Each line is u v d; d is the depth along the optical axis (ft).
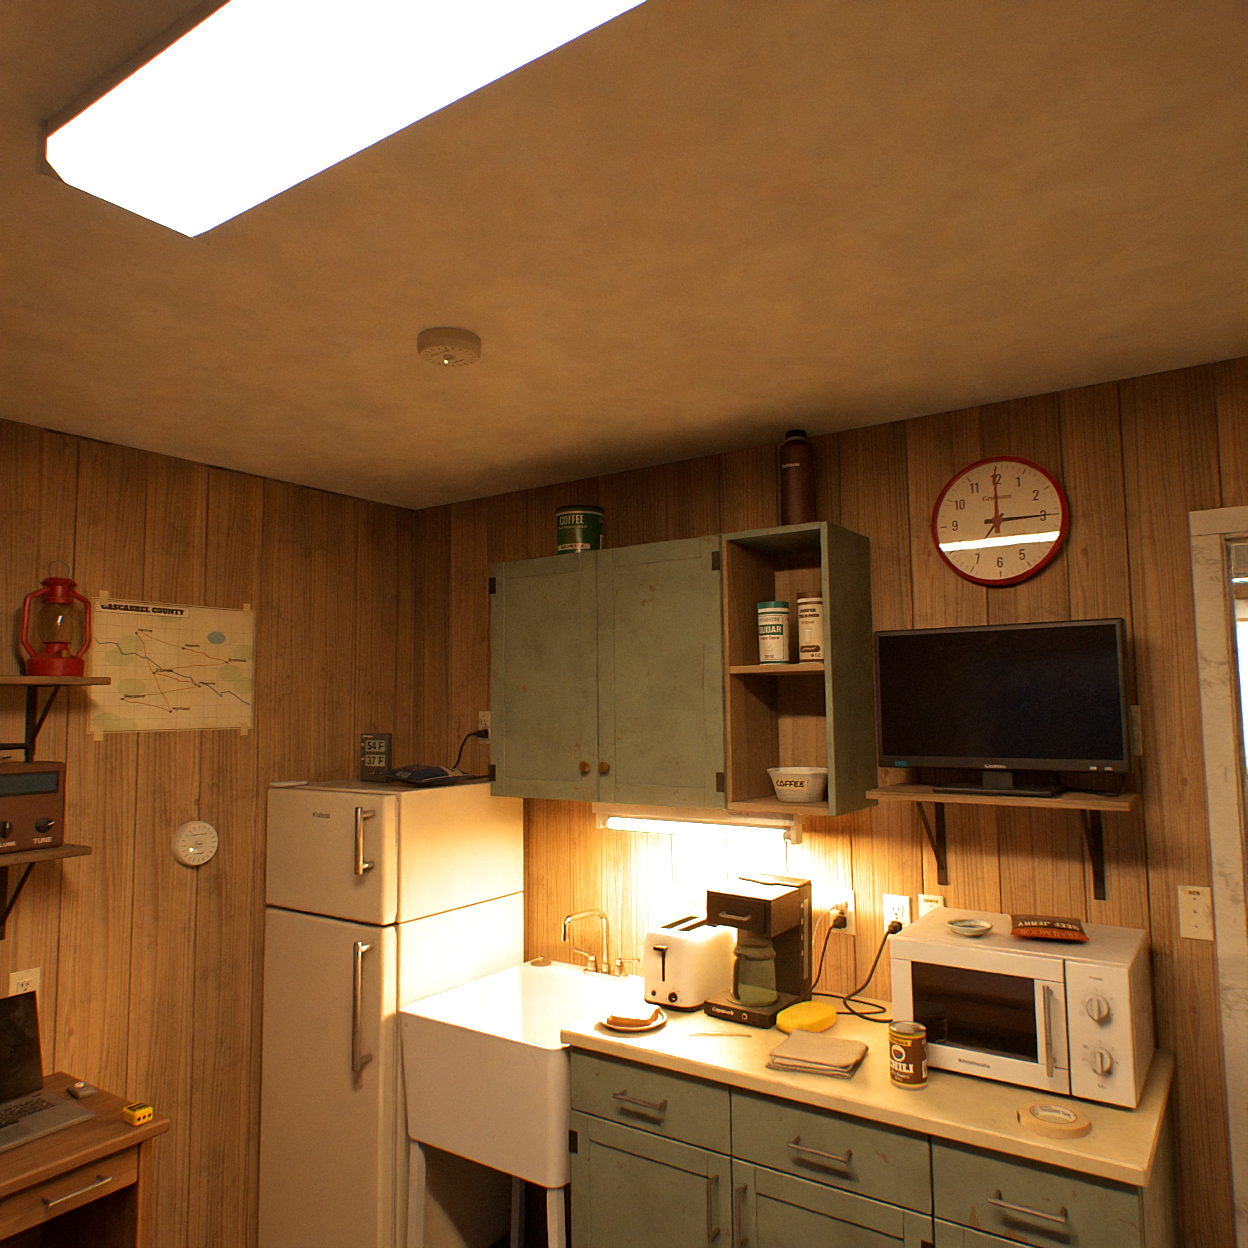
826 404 7.702
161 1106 8.569
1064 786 7.002
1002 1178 5.485
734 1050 6.799
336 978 8.735
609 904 9.563
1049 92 3.781
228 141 3.665
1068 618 7.283
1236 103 3.865
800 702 8.486
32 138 4.002
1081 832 7.143
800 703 8.485
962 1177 5.611
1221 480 6.764
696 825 8.160
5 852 7.108
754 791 8.105
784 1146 6.262
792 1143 6.099
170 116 3.507
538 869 10.121
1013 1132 5.455
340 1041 8.646
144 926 8.537
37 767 7.319
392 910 8.528
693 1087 6.680
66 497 8.191
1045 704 6.814
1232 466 6.731
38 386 7.048
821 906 8.273
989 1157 5.533
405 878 8.678
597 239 4.928
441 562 11.281
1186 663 6.814
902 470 8.114
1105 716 6.586
